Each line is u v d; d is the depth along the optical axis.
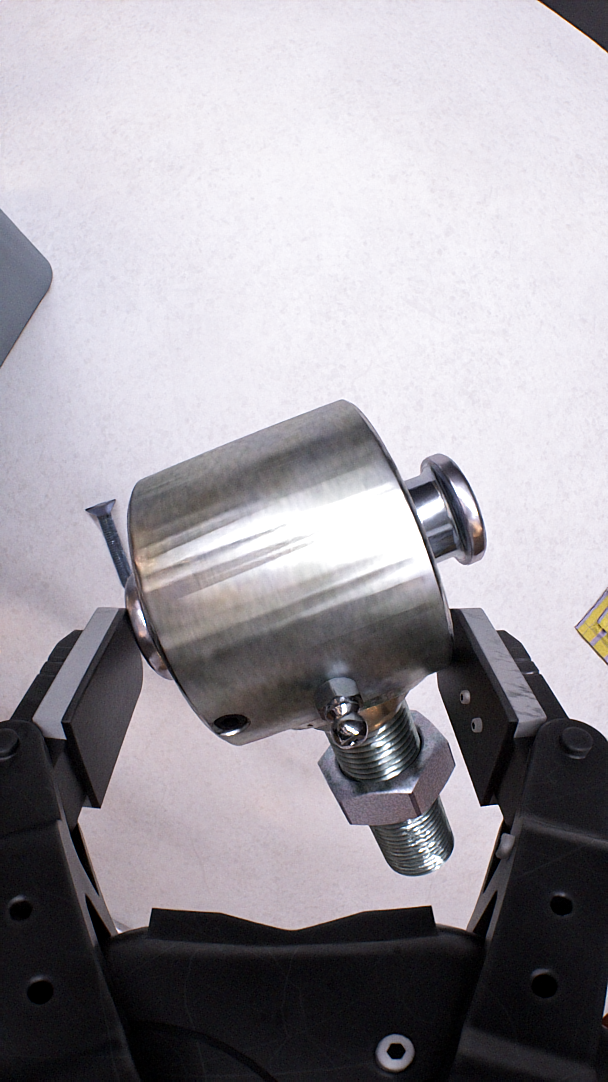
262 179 0.346
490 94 0.344
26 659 0.376
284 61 0.334
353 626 0.083
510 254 0.360
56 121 0.330
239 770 0.393
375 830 0.126
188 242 0.349
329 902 0.412
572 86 0.344
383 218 0.354
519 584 0.387
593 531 0.386
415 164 0.350
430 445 0.373
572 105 0.347
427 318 0.363
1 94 0.323
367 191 0.351
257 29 0.329
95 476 0.364
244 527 0.084
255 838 0.400
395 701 0.109
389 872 0.411
